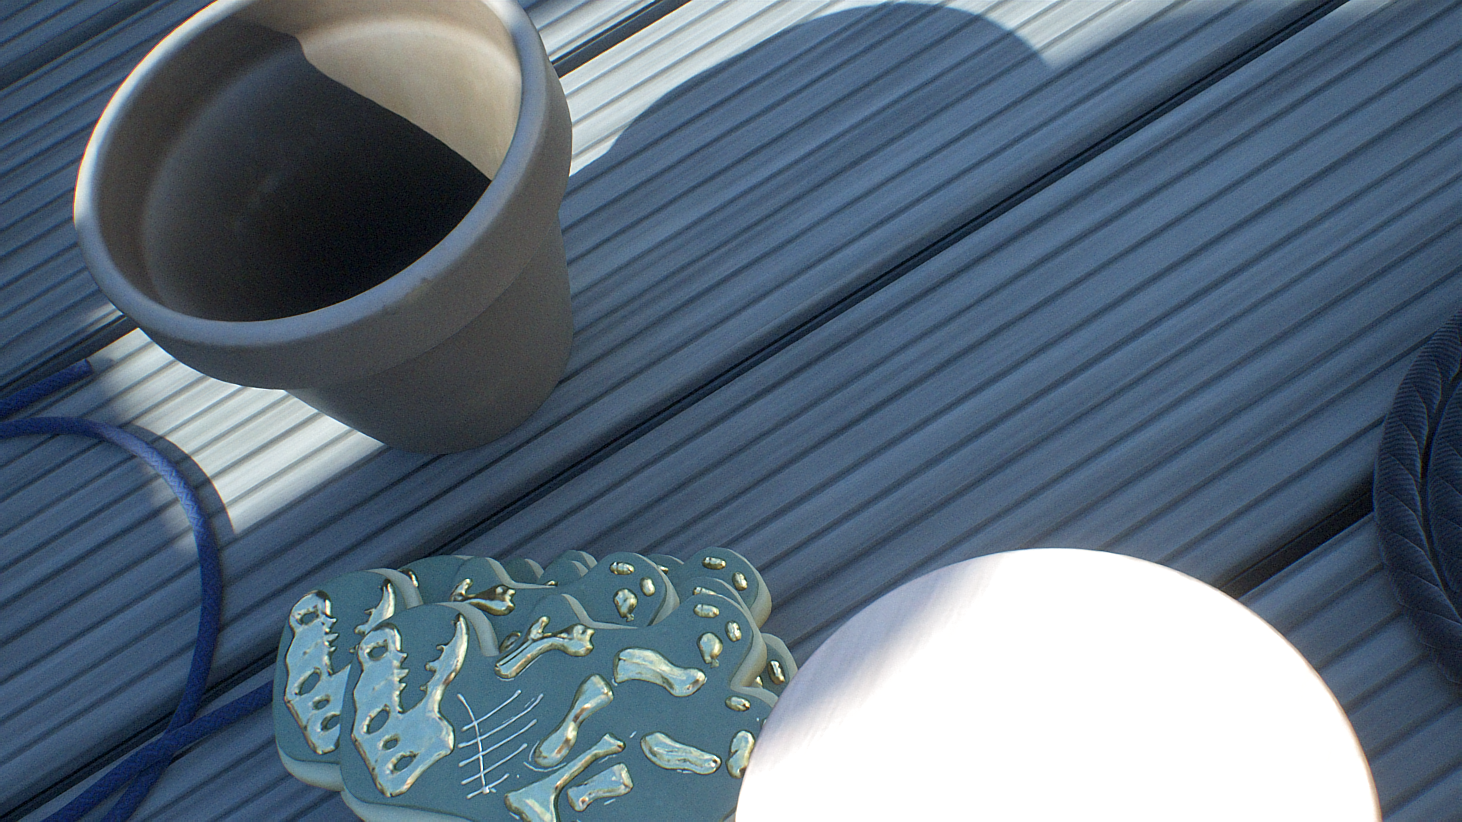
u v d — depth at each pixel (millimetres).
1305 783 260
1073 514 442
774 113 527
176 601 486
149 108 449
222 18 452
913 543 448
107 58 603
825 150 515
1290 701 267
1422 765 393
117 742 476
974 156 503
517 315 443
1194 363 456
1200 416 448
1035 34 520
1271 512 431
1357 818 256
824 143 517
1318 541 444
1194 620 276
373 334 399
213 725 458
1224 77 514
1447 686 401
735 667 388
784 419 474
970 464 456
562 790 382
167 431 516
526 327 451
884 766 275
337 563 481
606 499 474
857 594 444
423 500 485
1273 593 421
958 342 475
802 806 275
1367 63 491
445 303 403
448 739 392
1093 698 273
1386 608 413
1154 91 503
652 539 465
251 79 465
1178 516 436
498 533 476
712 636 391
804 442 469
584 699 389
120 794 461
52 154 585
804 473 465
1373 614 413
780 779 278
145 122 448
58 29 615
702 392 496
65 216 570
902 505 454
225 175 467
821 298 493
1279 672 269
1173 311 465
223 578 486
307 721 409
